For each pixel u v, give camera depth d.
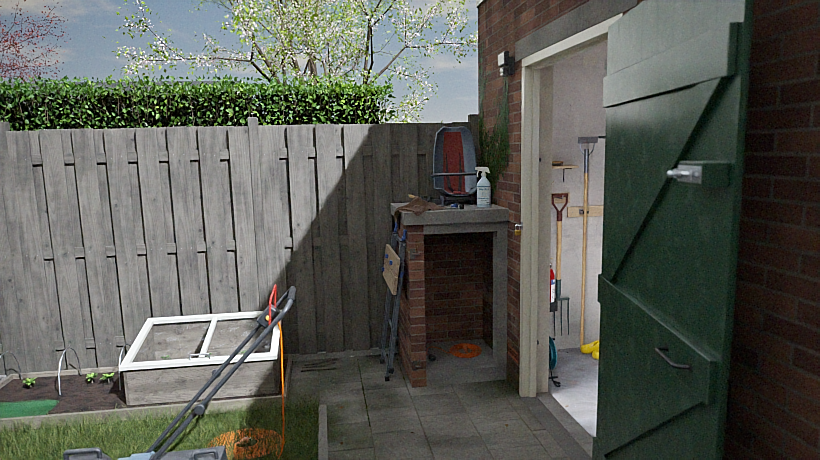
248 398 3.485
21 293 3.945
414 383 3.789
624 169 2.060
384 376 3.913
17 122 4.065
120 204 3.963
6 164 3.808
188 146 3.982
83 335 4.055
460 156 4.207
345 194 4.239
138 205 4.016
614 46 2.150
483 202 3.781
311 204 4.209
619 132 2.110
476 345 4.272
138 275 4.055
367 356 4.392
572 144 4.218
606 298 2.239
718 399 1.378
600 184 4.302
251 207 4.110
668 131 1.659
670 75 1.586
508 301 3.779
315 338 4.331
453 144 4.208
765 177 1.536
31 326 3.989
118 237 3.994
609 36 2.210
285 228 4.205
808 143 1.393
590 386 3.741
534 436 3.110
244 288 4.189
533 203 3.400
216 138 4.000
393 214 4.112
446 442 3.069
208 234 4.090
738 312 1.663
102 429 3.220
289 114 4.303
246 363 3.588
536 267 3.465
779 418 1.524
